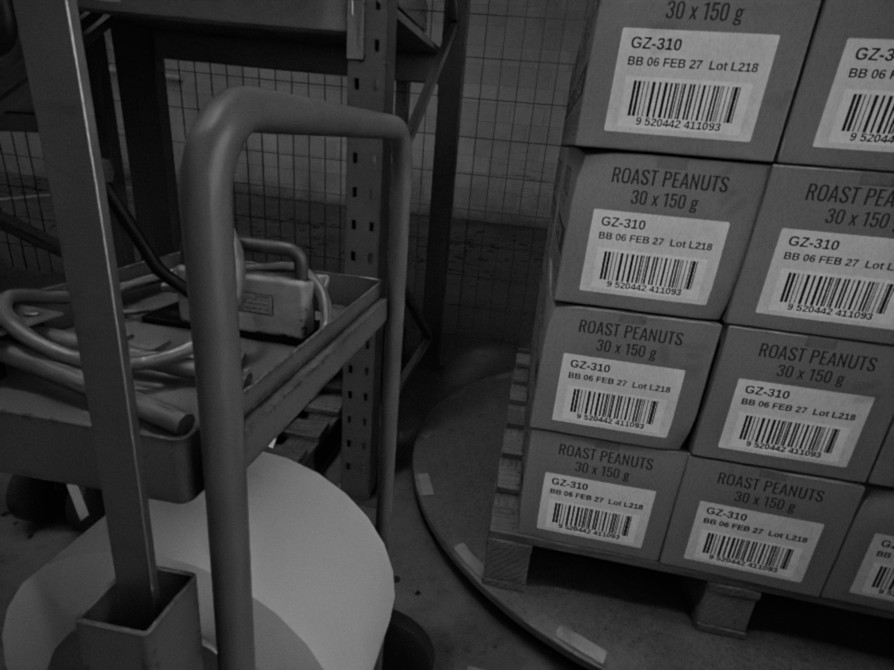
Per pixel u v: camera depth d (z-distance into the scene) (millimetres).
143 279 632
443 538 1299
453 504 1422
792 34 757
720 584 1076
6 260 3393
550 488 1072
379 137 529
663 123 819
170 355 465
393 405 753
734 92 790
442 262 2256
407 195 652
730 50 774
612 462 1030
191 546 539
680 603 1182
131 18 1964
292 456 1448
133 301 676
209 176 267
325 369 509
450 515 1379
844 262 840
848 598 1037
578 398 992
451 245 5220
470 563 1231
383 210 1252
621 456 1023
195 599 351
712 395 947
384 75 1133
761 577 1053
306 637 533
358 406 1418
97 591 554
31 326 481
